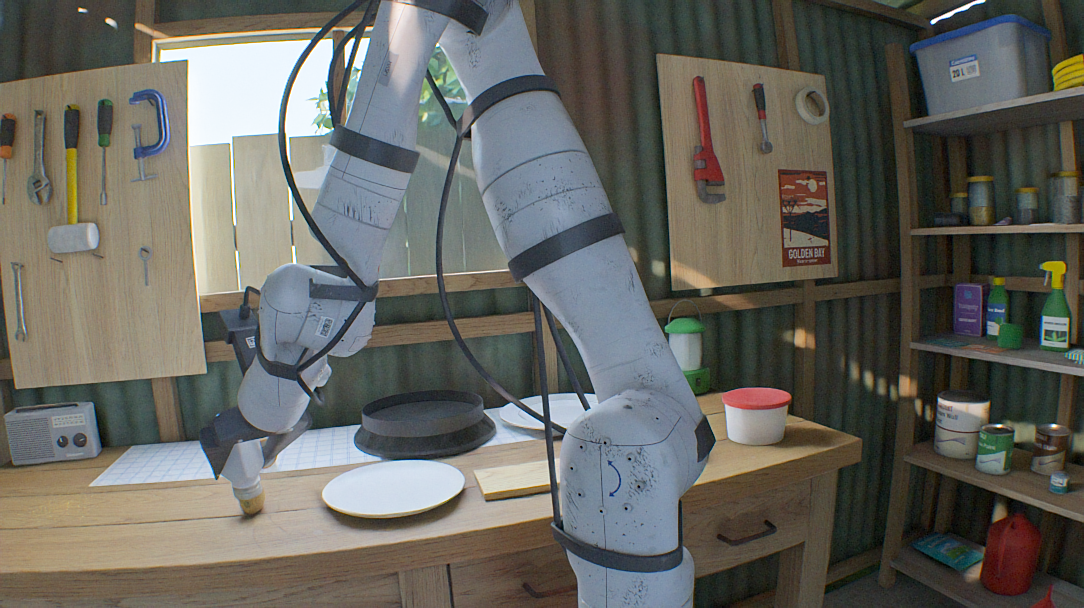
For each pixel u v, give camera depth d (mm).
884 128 1762
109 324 1099
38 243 1038
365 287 483
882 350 1812
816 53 1657
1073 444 1395
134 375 1122
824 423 1746
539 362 470
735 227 1519
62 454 1009
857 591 1748
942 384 1866
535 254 416
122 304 1105
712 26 1524
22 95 996
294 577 684
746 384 1650
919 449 1696
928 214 1853
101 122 1021
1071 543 1366
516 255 433
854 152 1708
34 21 1038
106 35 1104
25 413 976
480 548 752
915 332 1641
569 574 825
